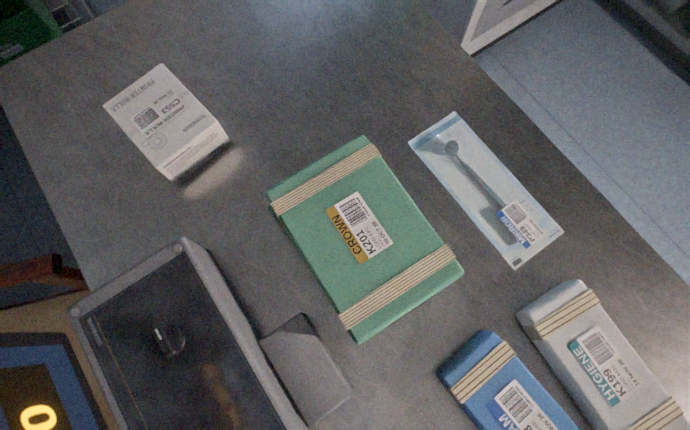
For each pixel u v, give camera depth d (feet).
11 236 4.810
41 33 4.440
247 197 1.742
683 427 1.333
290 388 1.384
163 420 1.228
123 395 1.252
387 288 1.347
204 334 1.302
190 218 1.718
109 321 1.321
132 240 1.694
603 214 1.682
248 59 1.960
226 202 1.737
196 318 1.318
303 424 1.335
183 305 1.331
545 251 1.641
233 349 1.286
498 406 1.360
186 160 1.677
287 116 1.859
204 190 1.756
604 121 5.096
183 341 1.278
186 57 1.972
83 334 1.312
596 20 5.572
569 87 5.258
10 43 4.329
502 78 5.323
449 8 4.479
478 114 1.839
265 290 1.618
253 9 2.052
